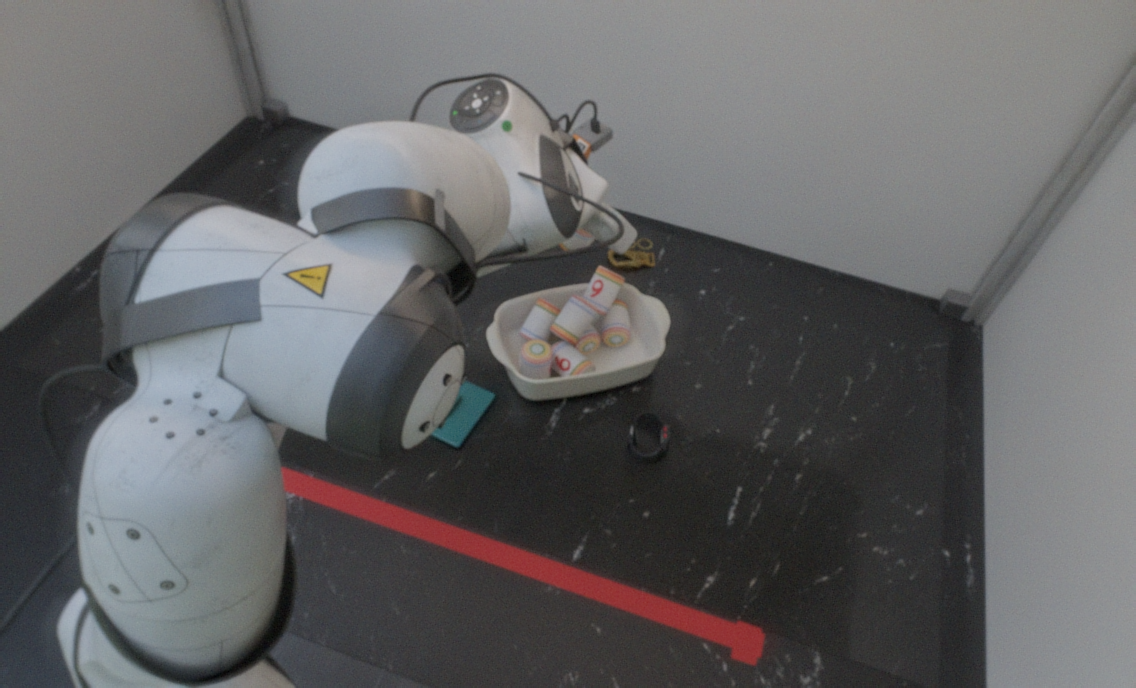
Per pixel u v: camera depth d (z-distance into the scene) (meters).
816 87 1.252
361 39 1.464
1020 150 1.221
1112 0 1.038
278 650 0.933
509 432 1.193
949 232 1.365
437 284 0.463
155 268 0.428
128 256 0.430
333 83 1.562
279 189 1.506
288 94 1.621
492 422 1.202
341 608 0.998
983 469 1.229
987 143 1.230
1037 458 1.067
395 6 1.390
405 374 0.414
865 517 1.152
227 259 0.425
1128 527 0.820
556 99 1.423
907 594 1.079
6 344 1.216
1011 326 1.304
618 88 1.367
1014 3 1.077
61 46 1.182
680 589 1.054
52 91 1.191
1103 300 1.025
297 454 1.135
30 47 1.135
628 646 1.000
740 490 1.163
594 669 0.977
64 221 1.286
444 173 0.492
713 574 1.072
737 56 1.257
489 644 0.985
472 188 0.521
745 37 1.230
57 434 1.122
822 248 1.474
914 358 1.369
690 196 1.485
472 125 0.768
